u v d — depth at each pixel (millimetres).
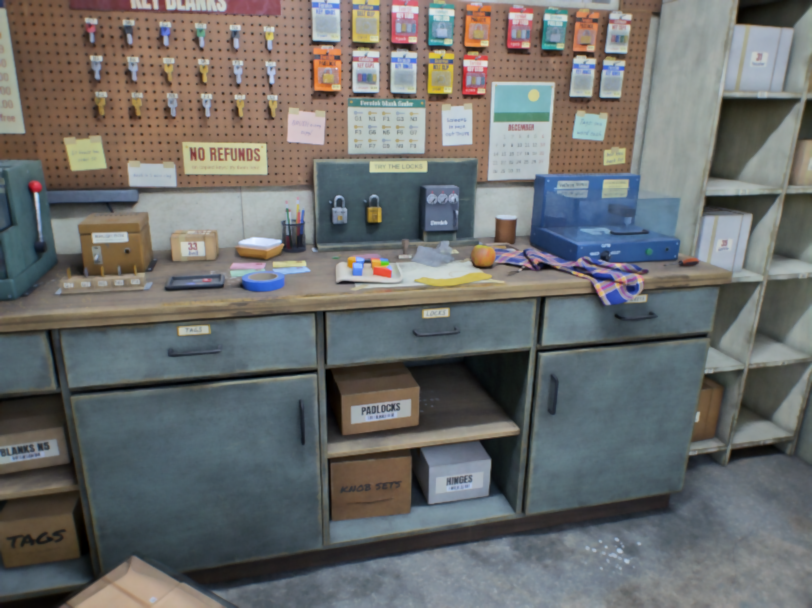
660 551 1999
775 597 1819
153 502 1636
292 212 2094
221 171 1972
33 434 1642
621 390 1921
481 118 2138
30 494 1586
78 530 1768
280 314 1565
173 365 1532
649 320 1863
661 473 2079
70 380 1479
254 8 1850
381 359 1674
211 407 1593
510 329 1748
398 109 2053
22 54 1741
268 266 1842
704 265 1945
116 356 1489
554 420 1891
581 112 2224
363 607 1757
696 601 1799
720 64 1923
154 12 1790
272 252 1923
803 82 2014
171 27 1813
